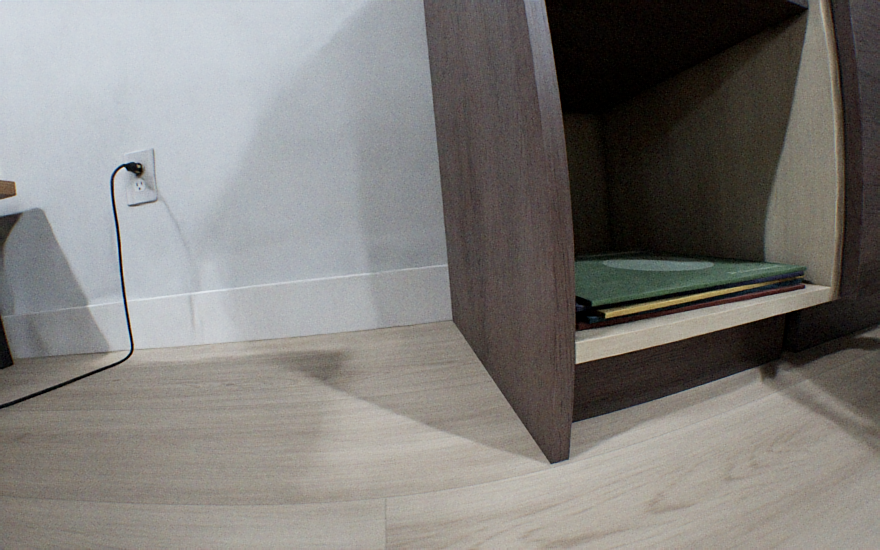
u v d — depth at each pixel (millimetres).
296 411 375
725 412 268
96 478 231
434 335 635
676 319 254
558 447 250
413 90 660
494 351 405
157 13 553
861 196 246
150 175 605
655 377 313
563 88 533
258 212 656
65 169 572
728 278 275
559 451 251
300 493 237
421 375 462
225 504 219
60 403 375
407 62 649
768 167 335
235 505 219
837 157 255
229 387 444
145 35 557
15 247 573
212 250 653
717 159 411
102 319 621
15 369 520
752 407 265
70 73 539
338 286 686
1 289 579
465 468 262
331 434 325
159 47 567
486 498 224
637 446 253
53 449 266
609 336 241
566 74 473
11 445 263
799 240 309
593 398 305
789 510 153
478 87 337
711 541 151
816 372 293
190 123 606
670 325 248
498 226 339
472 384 420
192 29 573
